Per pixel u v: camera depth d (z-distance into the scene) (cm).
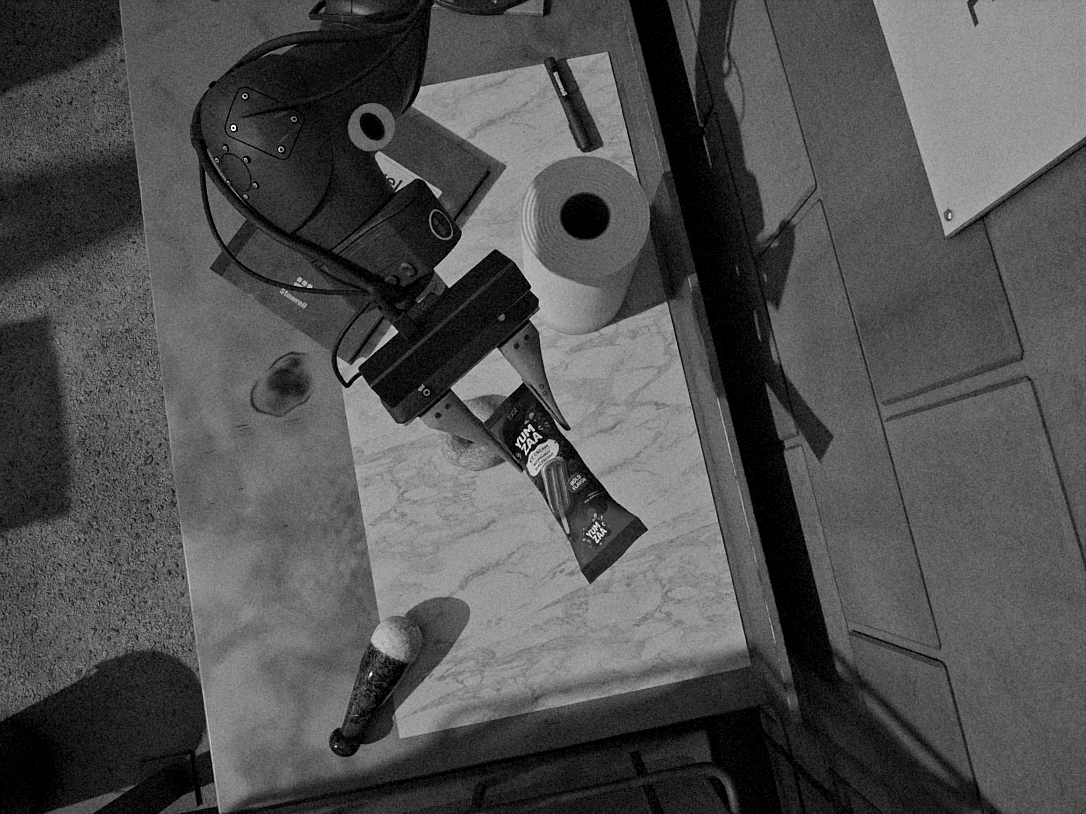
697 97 93.5
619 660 88.9
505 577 90.5
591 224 81.0
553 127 99.2
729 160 87.0
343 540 91.5
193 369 94.9
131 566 179.8
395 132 97.4
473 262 96.5
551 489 60.2
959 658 57.1
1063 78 35.5
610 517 56.6
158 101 100.6
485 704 88.3
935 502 56.4
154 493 182.4
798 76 65.0
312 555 91.3
